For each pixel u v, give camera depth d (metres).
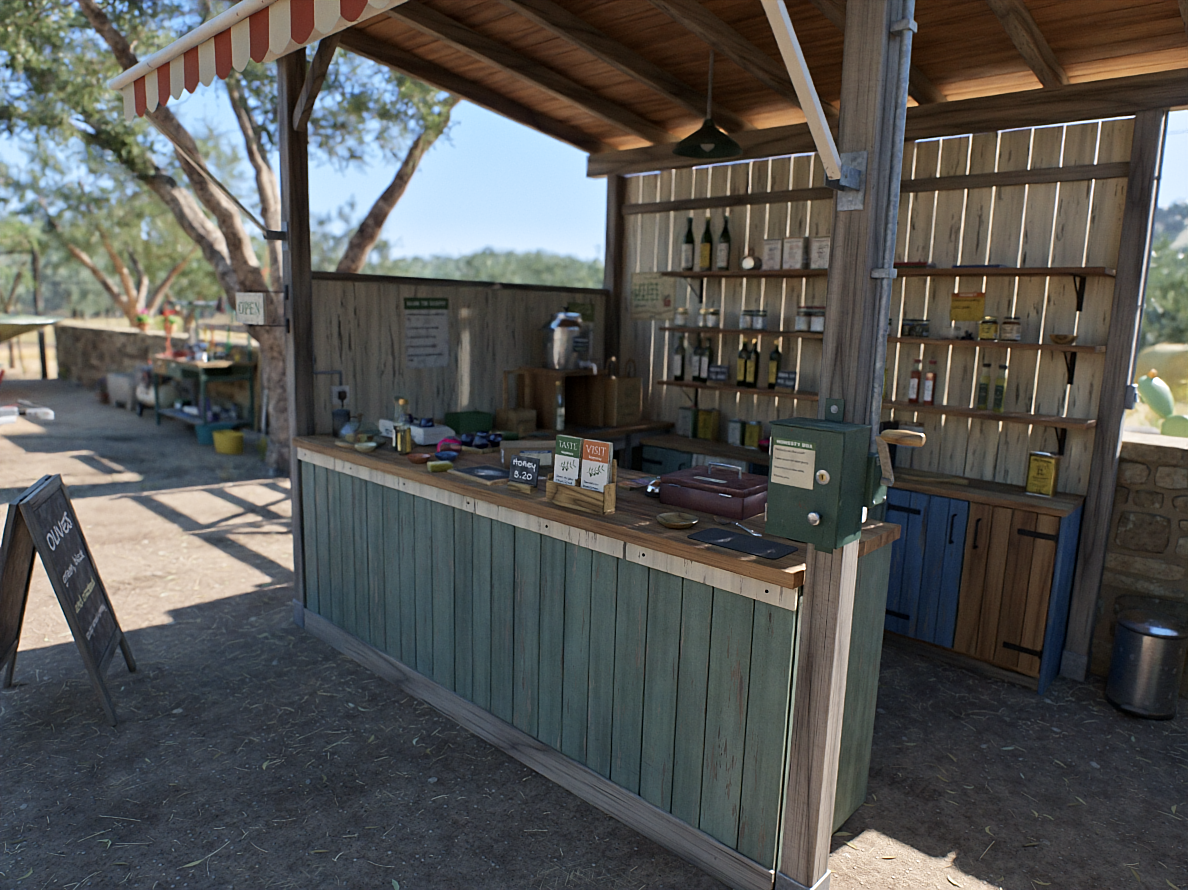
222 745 2.665
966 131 3.433
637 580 2.198
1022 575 3.186
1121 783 2.584
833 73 3.535
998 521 3.229
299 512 3.564
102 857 2.094
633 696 2.256
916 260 3.705
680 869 2.135
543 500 2.448
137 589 4.078
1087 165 3.163
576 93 4.018
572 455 2.374
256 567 4.483
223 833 2.214
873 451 1.722
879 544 2.177
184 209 6.969
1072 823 2.368
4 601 2.668
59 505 2.878
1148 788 2.557
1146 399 4.474
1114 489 3.235
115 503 5.790
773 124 4.279
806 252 3.923
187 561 4.546
